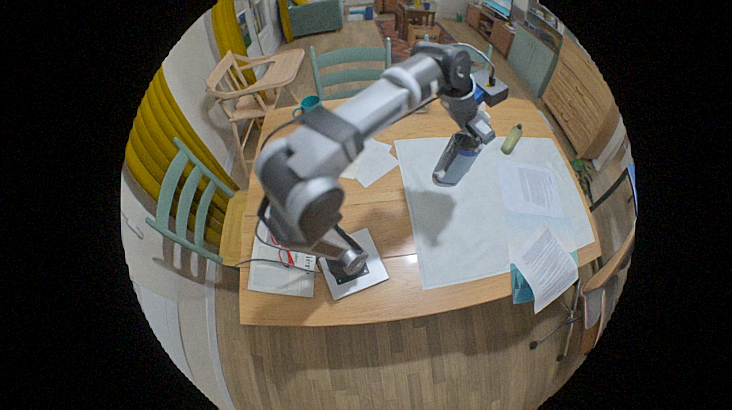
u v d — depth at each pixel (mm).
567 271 589
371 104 237
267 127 873
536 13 1512
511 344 1111
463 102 329
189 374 553
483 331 1169
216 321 1162
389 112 245
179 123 818
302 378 1046
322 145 217
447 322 1208
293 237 262
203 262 1214
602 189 1626
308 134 224
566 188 739
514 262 618
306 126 229
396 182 745
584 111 1430
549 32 1684
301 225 220
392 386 1039
